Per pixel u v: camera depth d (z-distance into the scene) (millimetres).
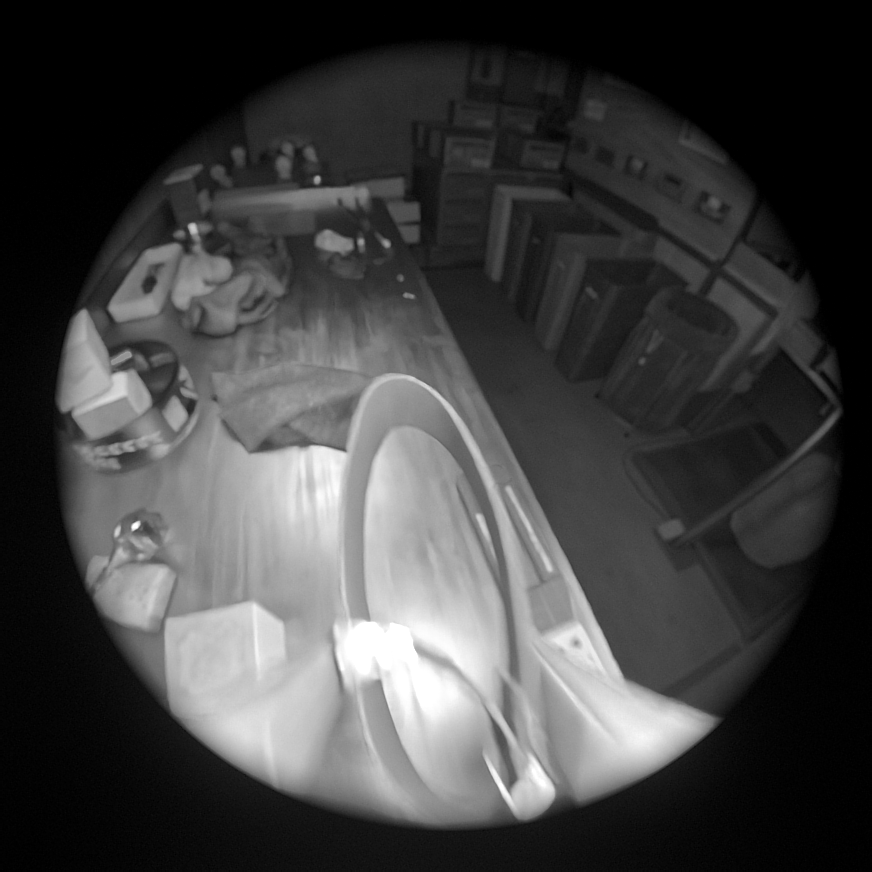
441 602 392
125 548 326
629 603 1223
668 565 1328
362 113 3179
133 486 437
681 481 1538
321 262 876
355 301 767
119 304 635
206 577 378
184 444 490
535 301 2182
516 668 73
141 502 424
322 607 375
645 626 1172
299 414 493
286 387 518
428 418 116
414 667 347
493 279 2668
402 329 715
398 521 449
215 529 416
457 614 385
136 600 319
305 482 472
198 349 625
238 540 411
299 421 495
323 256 899
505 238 2402
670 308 1556
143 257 788
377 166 2612
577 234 1828
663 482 1526
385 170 2513
